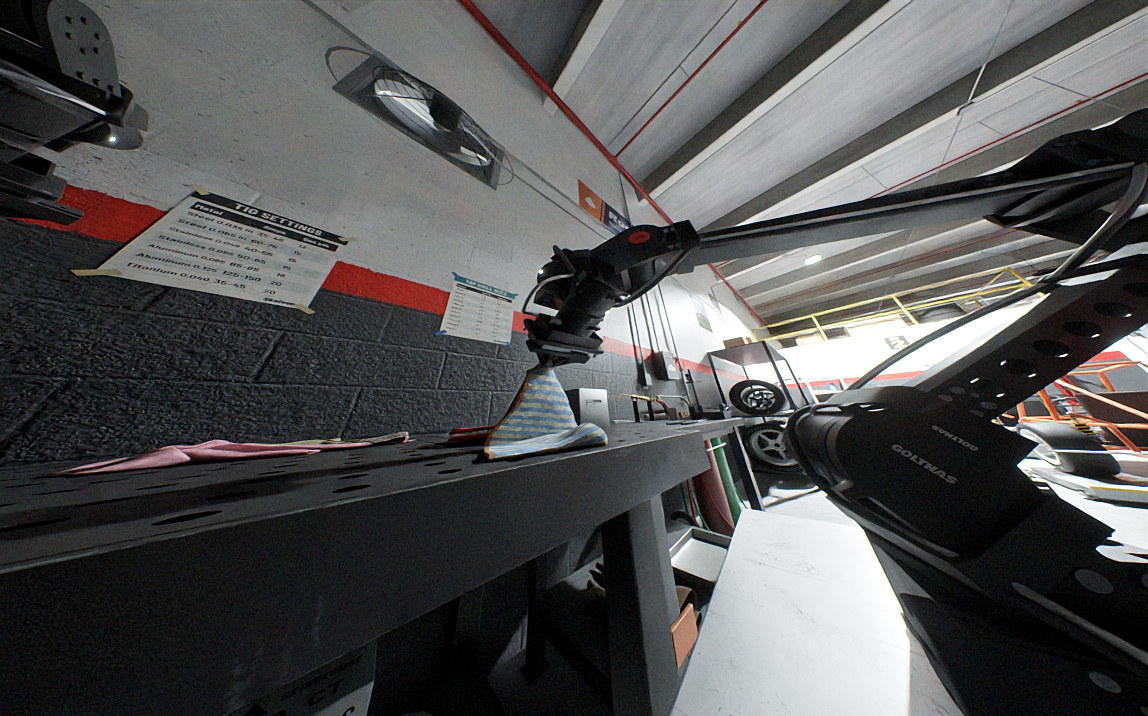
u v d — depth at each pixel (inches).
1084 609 3.84
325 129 36.99
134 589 2.95
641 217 143.51
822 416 6.81
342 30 44.68
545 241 65.72
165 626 2.99
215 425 20.89
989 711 3.65
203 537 3.36
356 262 32.96
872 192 170.71
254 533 3.63
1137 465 86.70
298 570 3.76
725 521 50.81
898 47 101.10
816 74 97.88
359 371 28.79
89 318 18.93
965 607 4.40
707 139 123.27
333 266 31.01
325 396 26.07
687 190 161.94
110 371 18.69
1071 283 7.03
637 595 10.96
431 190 46.21
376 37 51.83
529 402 11.34
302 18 41.56
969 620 4.05
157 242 22.45
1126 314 6.11
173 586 3.11
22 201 8.37
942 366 6.83
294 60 37.81
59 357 17.62
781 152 140.67
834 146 138.84
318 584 3.83
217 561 3.36
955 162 151.91
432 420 31.93
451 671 20.43
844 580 7.75
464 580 5.03
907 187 165.80
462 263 44.64
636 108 116.98
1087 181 6.64
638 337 79.31
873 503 6.38
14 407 16.06
